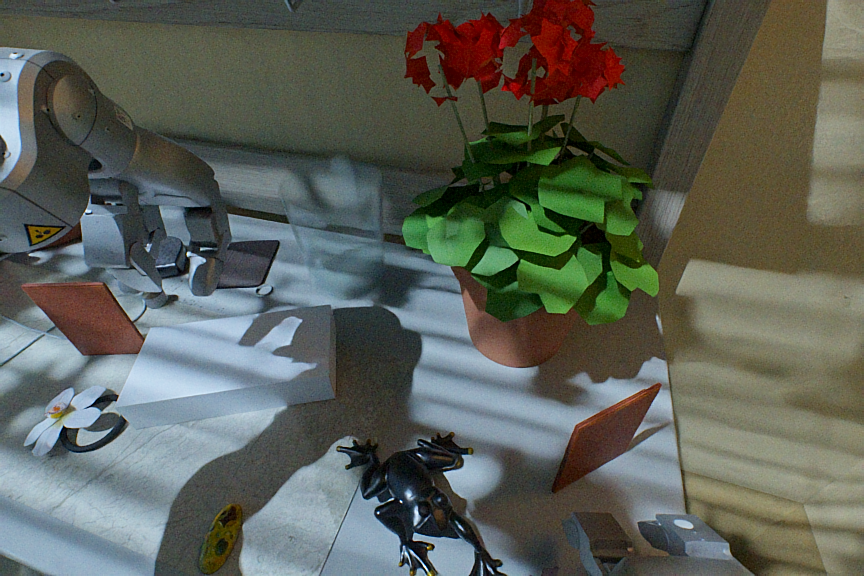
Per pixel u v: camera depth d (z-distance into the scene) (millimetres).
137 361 426
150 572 324
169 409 401
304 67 562
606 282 352
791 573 809
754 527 911
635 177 376
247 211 773
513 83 312
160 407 397
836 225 485
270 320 465
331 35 524
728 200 503
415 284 568
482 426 411
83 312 438
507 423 413
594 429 306
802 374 627
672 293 608
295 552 331
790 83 416
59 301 427
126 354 484
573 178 330
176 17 535
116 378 459
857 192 458
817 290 540
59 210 208
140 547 336
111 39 627
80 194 219
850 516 701
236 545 335
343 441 400
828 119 425
